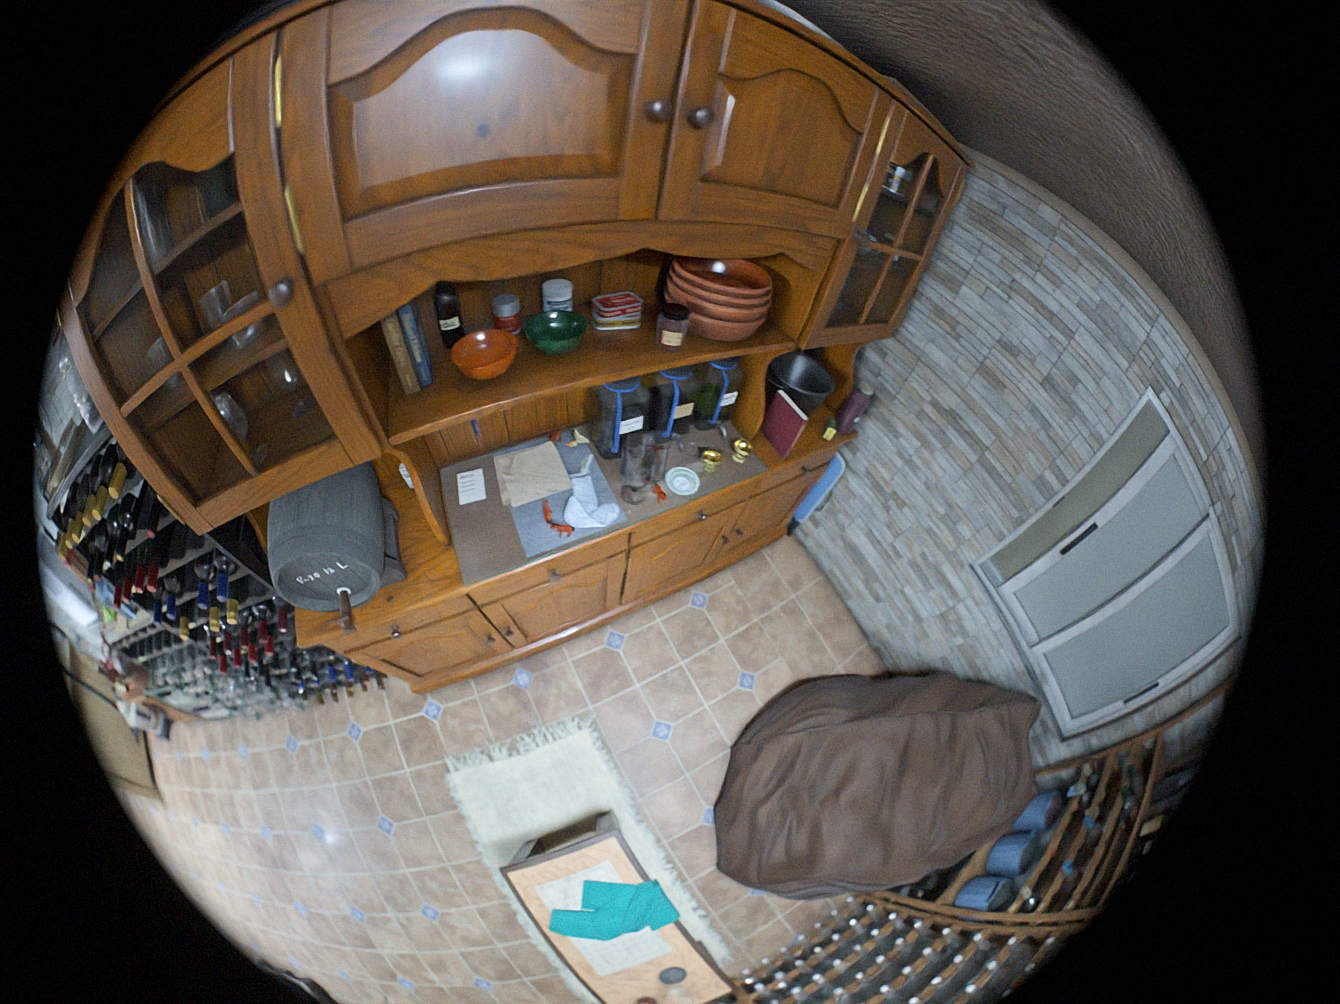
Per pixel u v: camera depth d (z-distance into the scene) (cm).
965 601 113.6
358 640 77.5
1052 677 75.1
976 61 14.3
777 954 67.4
